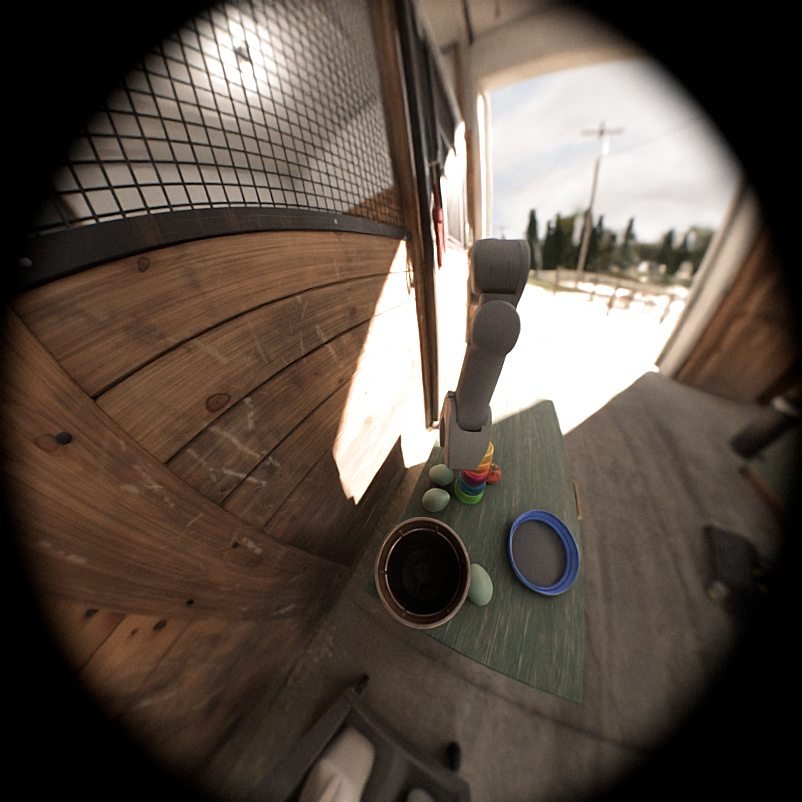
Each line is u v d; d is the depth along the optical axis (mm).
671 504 462
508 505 397
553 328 2862
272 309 284
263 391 306
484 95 789
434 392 1232
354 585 677
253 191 1732
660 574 314
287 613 377
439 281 874
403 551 333
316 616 534
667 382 1130
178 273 136
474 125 970
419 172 495
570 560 252
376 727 206
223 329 215
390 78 253
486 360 213
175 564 151
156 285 117
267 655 314
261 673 283
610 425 1003
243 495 286
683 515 393
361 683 339
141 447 130
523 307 4510
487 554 325
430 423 1439
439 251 664
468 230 1661
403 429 999
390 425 848
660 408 931
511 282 160
